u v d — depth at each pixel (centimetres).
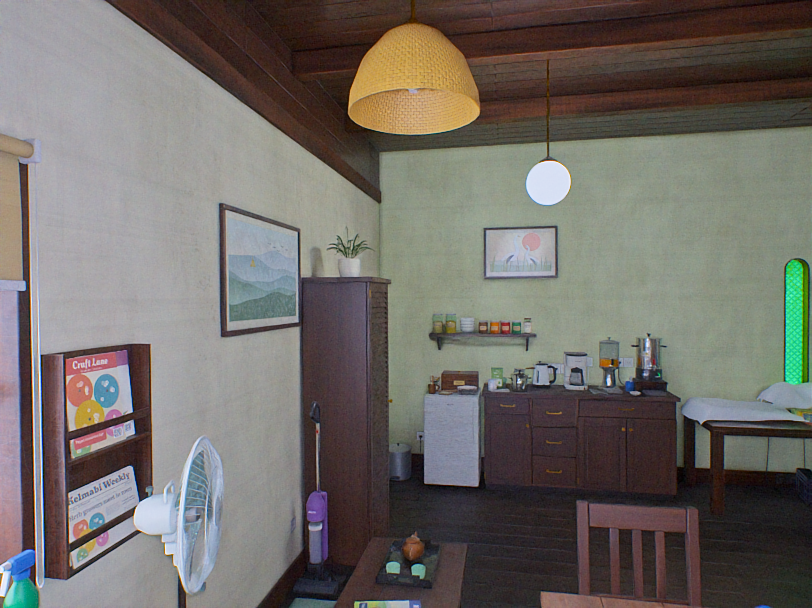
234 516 246.3
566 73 346.5
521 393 455.0
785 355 464.7
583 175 494.5
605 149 490.4
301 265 328.2
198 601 217.3
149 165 188.2
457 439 465.1
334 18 276.5
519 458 456.8
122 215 174.9
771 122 447.3
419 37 136.7
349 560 321.9
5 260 132.0
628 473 439.9
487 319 514.0
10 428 137.3
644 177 484.4
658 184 482.3
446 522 399.5
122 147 174.9
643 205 485.0
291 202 313.2
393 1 261.0
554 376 479.0
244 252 254.4
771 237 465.5
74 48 155.6
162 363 195.0
